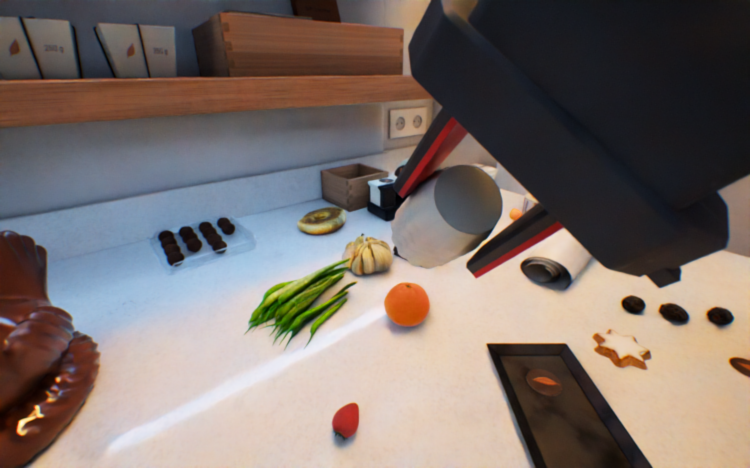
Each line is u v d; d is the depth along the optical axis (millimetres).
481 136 112
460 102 112
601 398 329
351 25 553
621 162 92
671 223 88
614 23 81
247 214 792
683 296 492
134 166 641
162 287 526
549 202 107
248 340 419
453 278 543
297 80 458
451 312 465
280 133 793
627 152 90
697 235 90
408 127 1043
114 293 512
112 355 397
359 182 799
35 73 361
